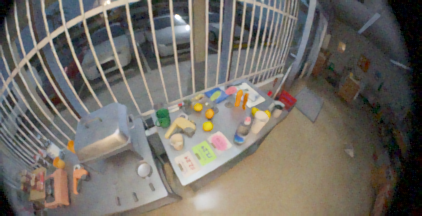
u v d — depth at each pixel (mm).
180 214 974
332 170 1035
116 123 489
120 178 530
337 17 2154
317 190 915
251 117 847
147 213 940
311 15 943
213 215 967
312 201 830
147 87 828
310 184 1018
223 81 1319
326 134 1549
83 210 312
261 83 1679
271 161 1383
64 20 245
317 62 2849
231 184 1223
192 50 828
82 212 299
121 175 544
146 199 469
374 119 1446
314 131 1642
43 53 244
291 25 1314
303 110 2026
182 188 1200
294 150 1449
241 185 1203
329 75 3603
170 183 1237
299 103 2180
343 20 1922
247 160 1432
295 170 1226
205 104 947
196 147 690
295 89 2569
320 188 917
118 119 511
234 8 735
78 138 406
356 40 1938
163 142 712
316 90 2599
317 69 2950
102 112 538
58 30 251
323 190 875
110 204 404
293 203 907
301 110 2028
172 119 842
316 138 1531
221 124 809
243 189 1165
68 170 465
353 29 1814
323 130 1626
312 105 2131
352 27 1744
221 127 792
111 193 453
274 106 887
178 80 937
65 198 285
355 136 1312
